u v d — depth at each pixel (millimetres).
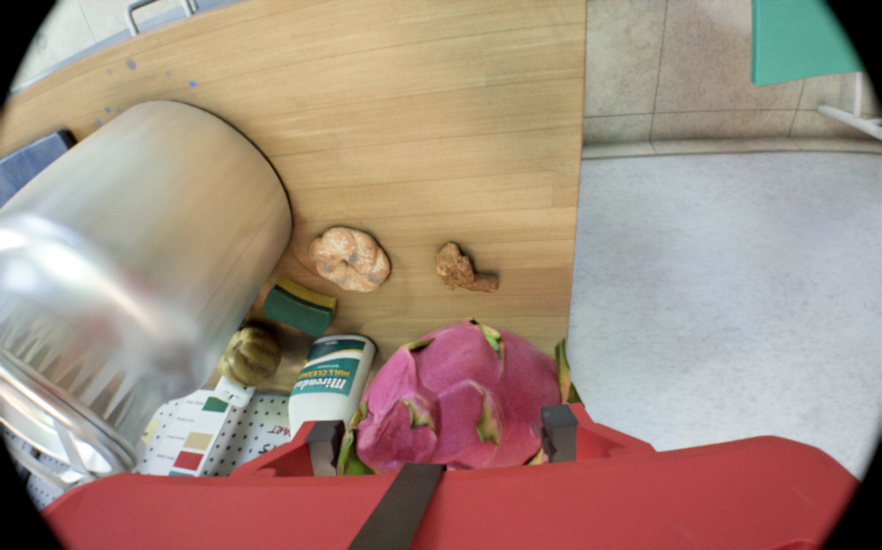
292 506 89
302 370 580
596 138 1261
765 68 259
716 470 87
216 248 331
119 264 258
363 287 488
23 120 405
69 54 1235
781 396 607
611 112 1199
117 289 257
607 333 763
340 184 423
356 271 474
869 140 1079
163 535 78
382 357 635
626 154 1201
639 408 646
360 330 594
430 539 78
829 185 966
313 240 482
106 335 256
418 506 80
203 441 645
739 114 1135
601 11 1016
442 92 345
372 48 326
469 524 81
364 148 391
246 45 334
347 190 427
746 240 875
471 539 77
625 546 71
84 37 1191
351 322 584
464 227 441
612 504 82
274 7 310
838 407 568
